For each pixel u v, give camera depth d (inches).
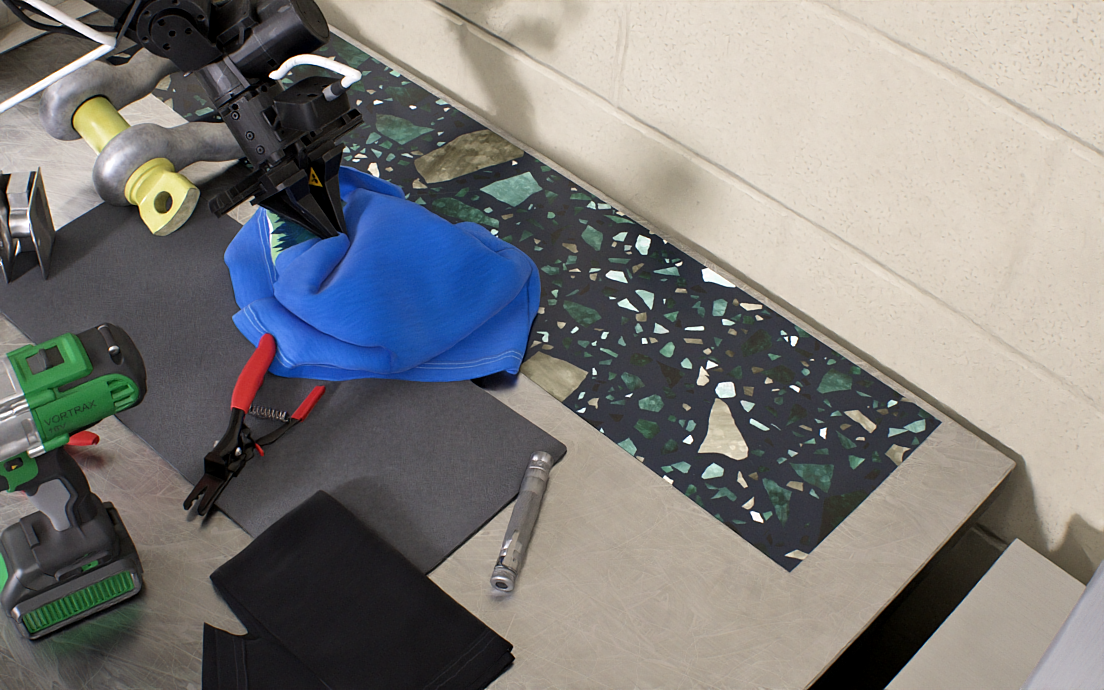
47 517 34.29
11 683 33.73
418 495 39.24
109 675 34.24
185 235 46.85
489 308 43.31
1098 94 33.33
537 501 38.75
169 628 35.48
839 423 42.32
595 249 47.59
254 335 42.89
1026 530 43.44
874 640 52.74
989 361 41.04
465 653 35.39
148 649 34.94
